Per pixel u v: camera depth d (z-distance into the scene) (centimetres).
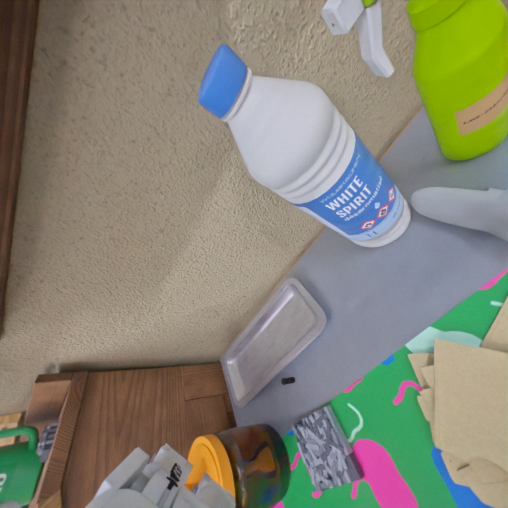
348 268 28.9
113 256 25.5
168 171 22.1
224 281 35.6
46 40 14.3
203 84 12.9
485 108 16.6
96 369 37.1
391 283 24.3
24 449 30.6
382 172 19.0
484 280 18.6
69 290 26.1
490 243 18.9
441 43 13.6
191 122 20.2
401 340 22.1
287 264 39.1
